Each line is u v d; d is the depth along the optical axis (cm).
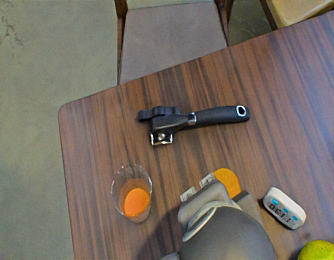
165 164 58.9
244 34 158.1
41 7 168.1
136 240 54.8
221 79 64.1
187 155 59.3
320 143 59.1
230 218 21.6
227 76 64.3
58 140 143.8
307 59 64.9
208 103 62.6
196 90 63.6
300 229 54.4
